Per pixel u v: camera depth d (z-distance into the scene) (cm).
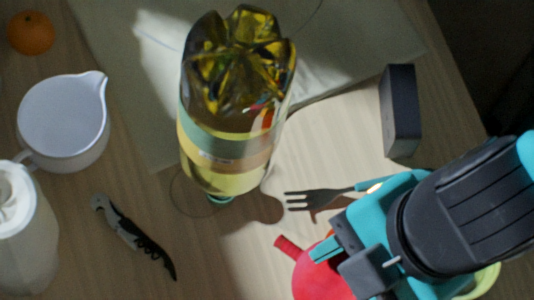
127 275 107.6
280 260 109.5
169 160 112.5
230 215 110.9
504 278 110.8
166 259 107.4
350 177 113.6
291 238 110.5
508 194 67.7
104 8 116.1
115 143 112.7
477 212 68.4
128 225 108.3
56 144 111.6
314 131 115.2
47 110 111.7
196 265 108.6
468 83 202.2
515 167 68.0
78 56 116.1
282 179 112.8
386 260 76.7
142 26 115.6
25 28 111.3
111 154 112.2
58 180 110.6
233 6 117.7
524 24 208.2
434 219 73.5
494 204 67.8
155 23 115.7
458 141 116.2
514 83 167.3
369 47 118.8
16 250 91.3
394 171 114.3
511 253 68.5
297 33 117.0
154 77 114.8
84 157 105.6
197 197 111.3
